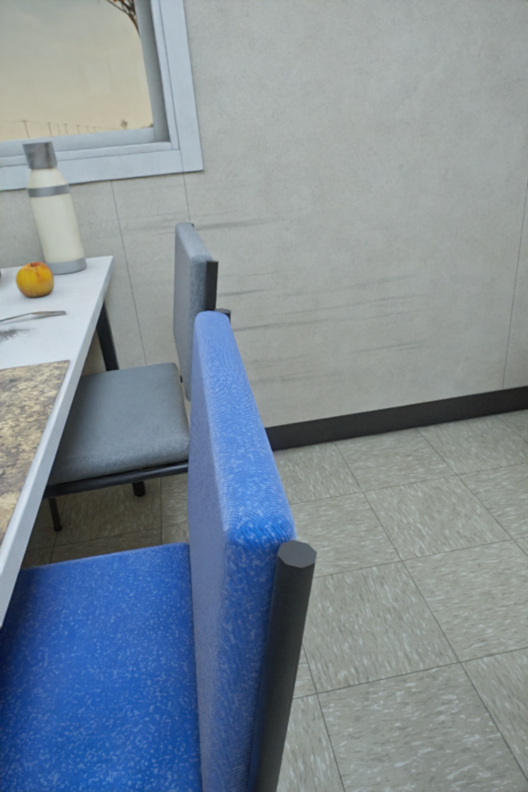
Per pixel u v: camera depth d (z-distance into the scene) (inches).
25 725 23.19
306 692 43.74
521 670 43.89
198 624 20.05
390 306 69.84
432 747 39.19
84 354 34.69
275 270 65.32
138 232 60.87
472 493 64.28
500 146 63.64
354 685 43.93
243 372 20.07
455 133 62.16
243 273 64.82
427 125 61.28
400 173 63.01
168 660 25.46
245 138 58.68
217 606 13.44
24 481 20.68
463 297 71.05
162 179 59.00
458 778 37.25
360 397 74.80
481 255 69.00
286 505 13.01
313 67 56.92
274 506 12.70
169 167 58.36
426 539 58.08
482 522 59.71
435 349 73.62
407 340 72.32
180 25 53.20
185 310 42.03
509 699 41.85
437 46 58.07
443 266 68.76
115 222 60.02
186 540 61.09
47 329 37.50
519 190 66.26
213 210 61.23
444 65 58.97
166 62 54.49
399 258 67.33
